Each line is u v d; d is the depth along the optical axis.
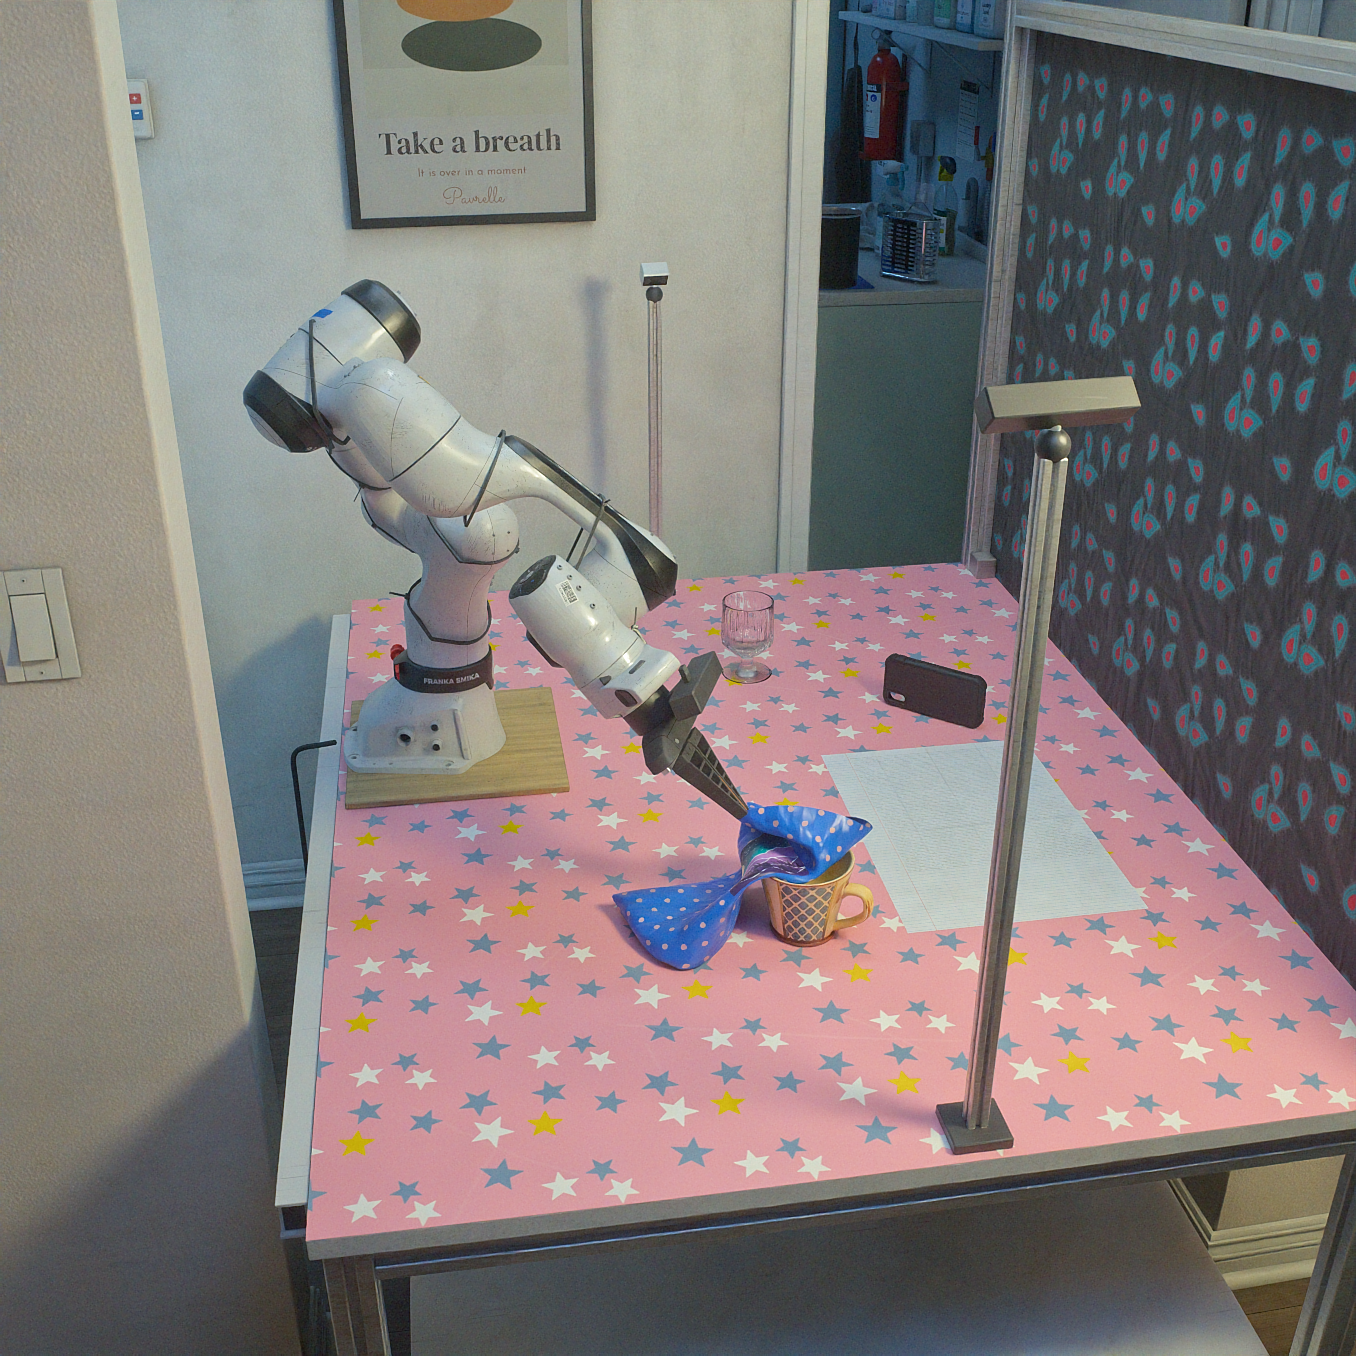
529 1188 1.406
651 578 1.713
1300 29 2.598
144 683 1.501
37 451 1.383
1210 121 1.838
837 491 4.033
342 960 1.712
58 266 1.316
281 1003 2.741
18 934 1.601
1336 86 1.507
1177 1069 1.551
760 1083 1.534
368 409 1.609
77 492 1.407
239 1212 1.820
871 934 1.759
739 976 1.690
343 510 2.701
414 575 2.778
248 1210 1.821
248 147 2.409
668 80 2.475
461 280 2.560
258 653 2.792
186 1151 1.766
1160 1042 1.589
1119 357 2.141
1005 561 2.648
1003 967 1.376
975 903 1.814
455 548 1.906
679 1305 1.859
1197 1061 1.562
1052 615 2.455
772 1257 1.927
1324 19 2.611
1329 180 1.601
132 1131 1.740
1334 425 1.629
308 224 2.477
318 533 2.711
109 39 1.293
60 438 1.382
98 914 1.607
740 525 2.846
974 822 1.975
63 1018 1.656
